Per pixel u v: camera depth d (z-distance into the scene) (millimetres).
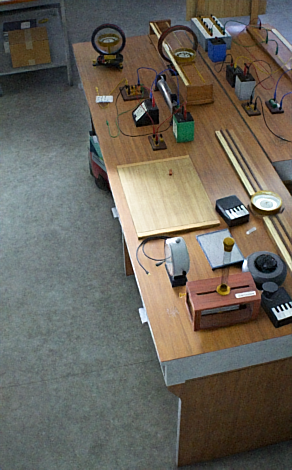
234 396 1876
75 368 2549
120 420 2355
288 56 2921
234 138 2386
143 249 1952
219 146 2384
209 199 2139
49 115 4092
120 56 2909
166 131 2474
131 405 2406
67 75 4528
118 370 2537
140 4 5601
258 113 2545
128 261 2876
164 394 2441
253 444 2199
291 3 5582
